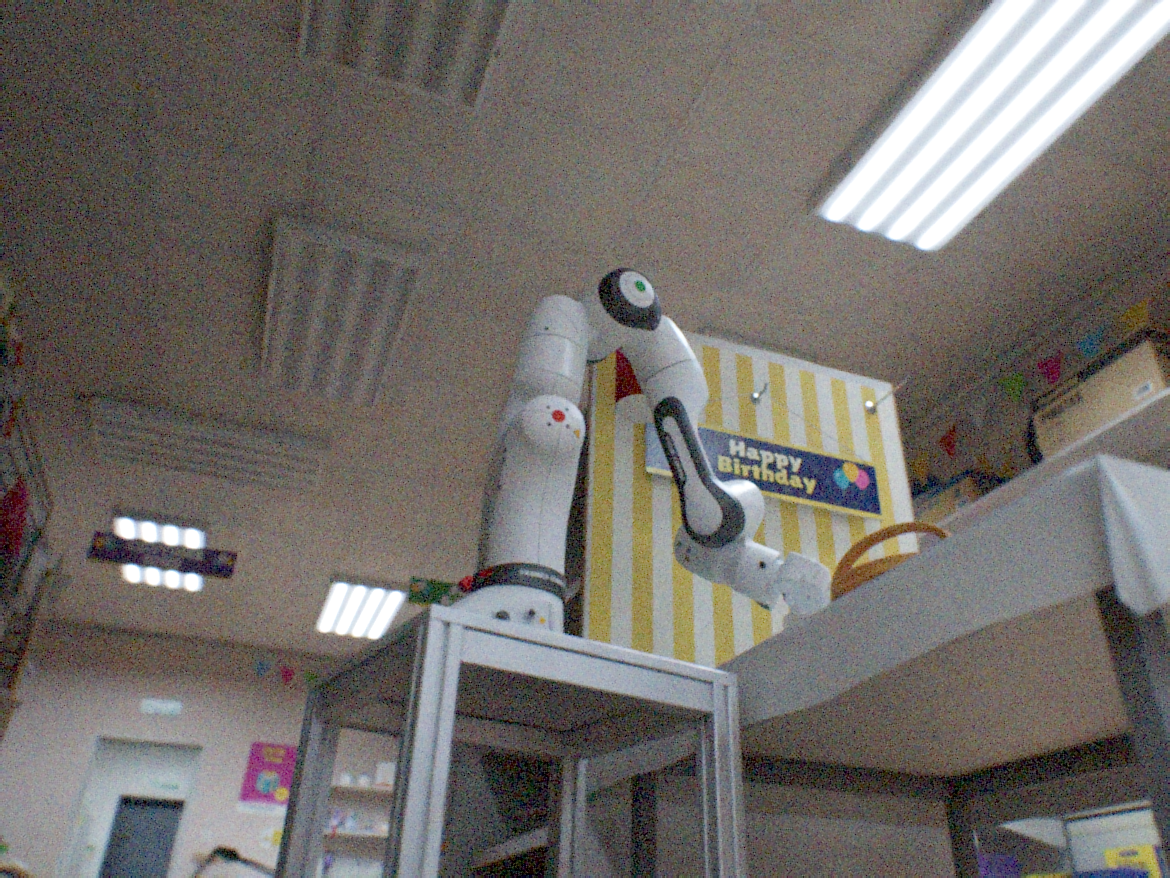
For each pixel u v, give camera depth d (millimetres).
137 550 5888
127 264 4001
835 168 3401
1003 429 4278
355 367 4504
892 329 4244
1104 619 787
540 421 1279
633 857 1565
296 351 4401
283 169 3499
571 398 1435
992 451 4316
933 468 4691
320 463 5365
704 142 3328
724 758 1109
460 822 2533
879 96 3134
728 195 3549
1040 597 787
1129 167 3371
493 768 2634
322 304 4084
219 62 3092
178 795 10962
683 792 1719
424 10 2820
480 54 2949
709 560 1541
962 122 3125
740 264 3889
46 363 4682
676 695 1111
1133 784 1570
